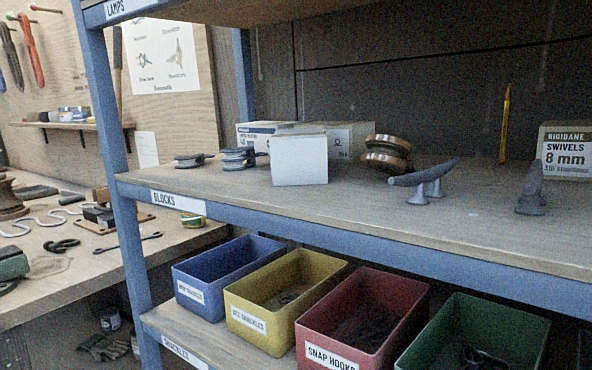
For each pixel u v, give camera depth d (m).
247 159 0.774
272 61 1.010
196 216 1.232
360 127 0.738
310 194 0.534
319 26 0.894
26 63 2.090
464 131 0.743
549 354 0.667
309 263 0.923
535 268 0.311
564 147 0.514
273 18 0.871
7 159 2.871
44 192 1.804
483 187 0.517
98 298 2.006
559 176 0.525
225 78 1.143
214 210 0.583
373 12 0.803
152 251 1.084
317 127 0.719
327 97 0.925
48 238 1.245
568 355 0.665
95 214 1.309
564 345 0.688
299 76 0.964
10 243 1.222
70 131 1.939
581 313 0.301
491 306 0.662
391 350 0.596
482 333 0.685
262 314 0.685
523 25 0.644
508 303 0.768
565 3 0.608
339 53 0.876
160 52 1.285
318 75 0.927
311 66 0.934
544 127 0.522
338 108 0.912
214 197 0.572
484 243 0.341
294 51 0.965
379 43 0.810
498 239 0.348
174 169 0.787
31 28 1.924
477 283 0.346
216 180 0.661
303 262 0.936
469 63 0.709
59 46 1.778
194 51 1.171
